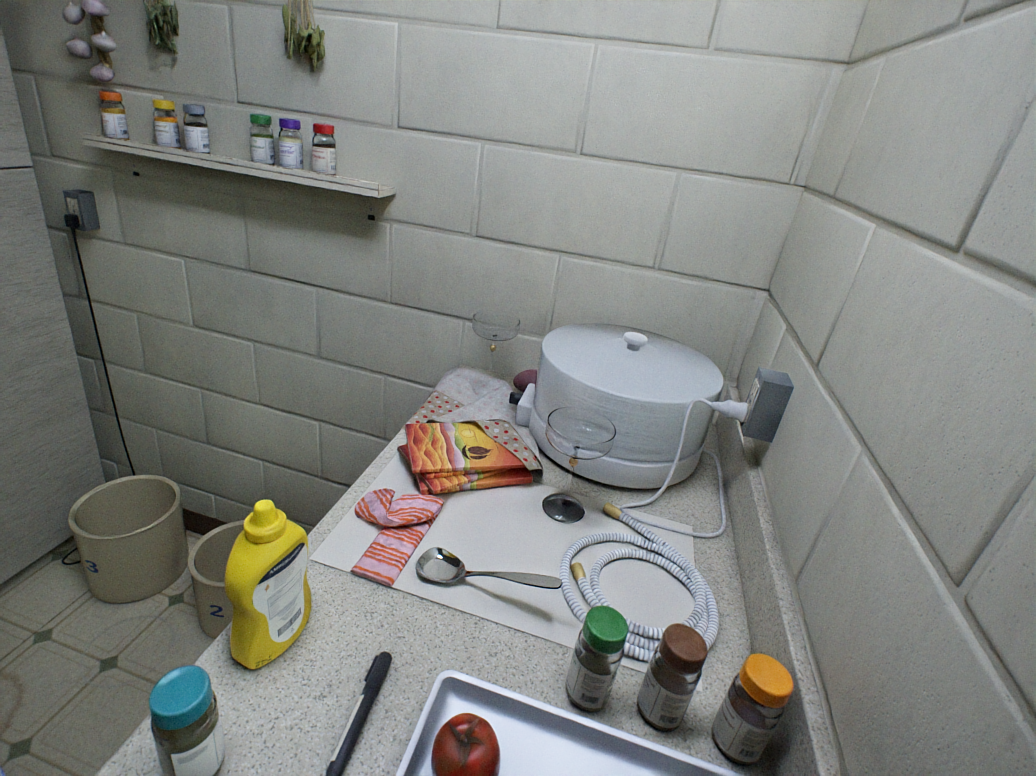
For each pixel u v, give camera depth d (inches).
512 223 46.81
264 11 45.89
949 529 15.87
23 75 55.17
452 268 49.97
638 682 24.80
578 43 40.37
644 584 30.04
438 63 43.58
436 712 22.15
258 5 45.97
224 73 49.00
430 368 54.77
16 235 56.68
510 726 22.23
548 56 41.22
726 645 27.18
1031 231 15.31
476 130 44.72
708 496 38.20
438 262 50.12
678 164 41.50
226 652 23.72
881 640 17.80
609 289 46.62
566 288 47.65
